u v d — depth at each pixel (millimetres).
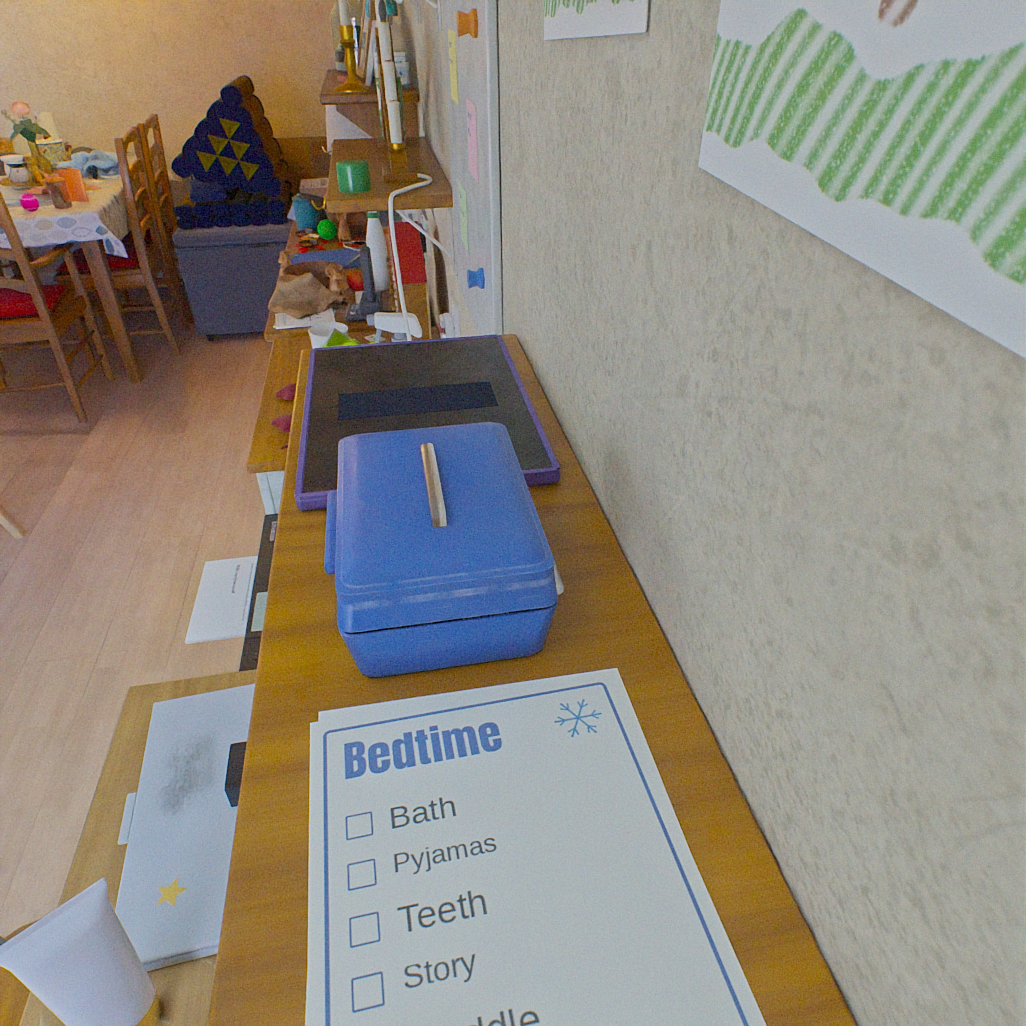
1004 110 148
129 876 734
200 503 2648
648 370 377
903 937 216
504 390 610
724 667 324
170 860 747
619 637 391
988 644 171
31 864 1544
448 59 960
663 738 338
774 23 226
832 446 224
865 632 218
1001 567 165
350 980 254
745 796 317
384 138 1495
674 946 262
